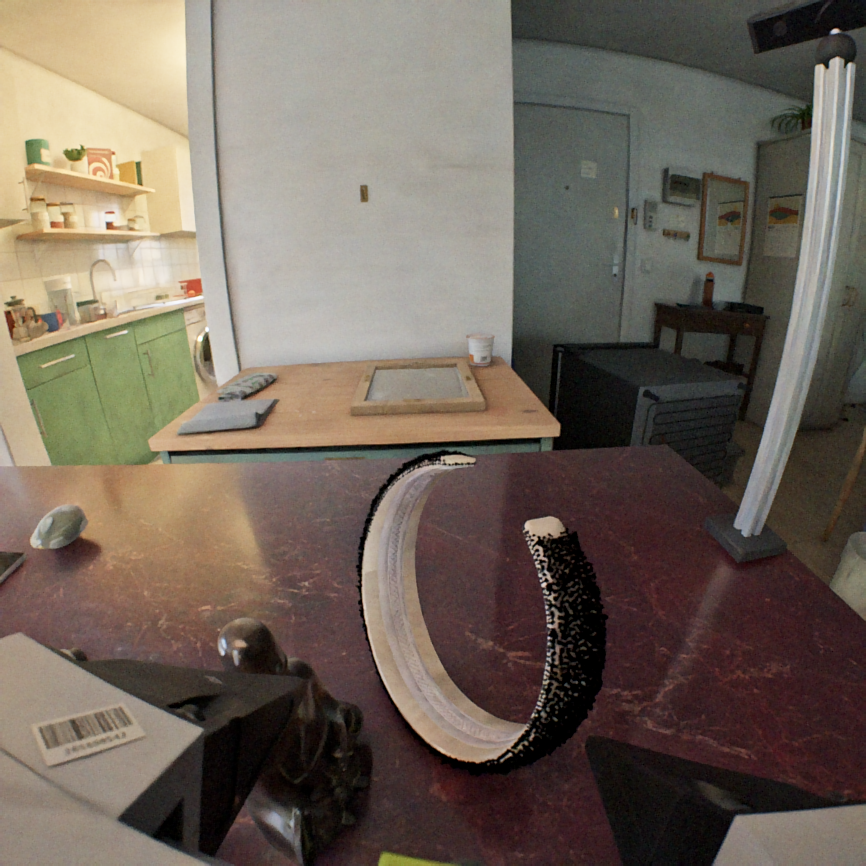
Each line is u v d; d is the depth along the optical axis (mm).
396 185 896
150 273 2820
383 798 161
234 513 398
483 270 987
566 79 2012
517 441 660
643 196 2311
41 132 1552
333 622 272
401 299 1007
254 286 969
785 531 1452
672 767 72
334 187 889
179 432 612
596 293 2563
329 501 422
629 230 2387
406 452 645
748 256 2468
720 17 1389
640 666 225
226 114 793
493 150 871
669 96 2039
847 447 2153
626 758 79
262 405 717
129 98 2089
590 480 448
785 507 1613
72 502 402
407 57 771
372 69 779
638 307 2607
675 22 1520
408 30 743
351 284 985
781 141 1936
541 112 2098
